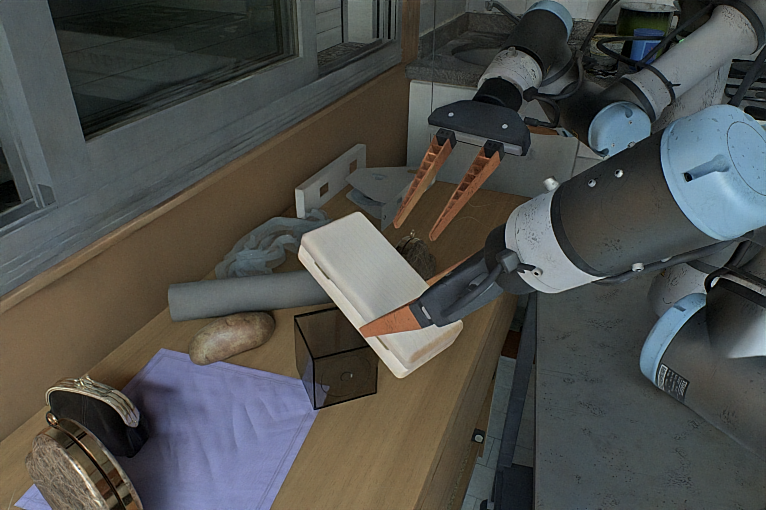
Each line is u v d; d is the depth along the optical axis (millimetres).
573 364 681
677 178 257
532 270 343
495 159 598
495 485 1210
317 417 621
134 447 553
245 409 628
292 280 762
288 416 620
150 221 747
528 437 1550
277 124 999
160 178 757
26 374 633
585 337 725
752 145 260
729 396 417
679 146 257
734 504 523
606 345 712
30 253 597
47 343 650
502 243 370
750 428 408
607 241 297
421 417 623
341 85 1202
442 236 968
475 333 748
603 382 656
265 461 569
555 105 616
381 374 679
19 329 612
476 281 374
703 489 536
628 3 1658
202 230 872
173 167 776
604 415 613
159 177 755
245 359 698
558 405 624
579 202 307
